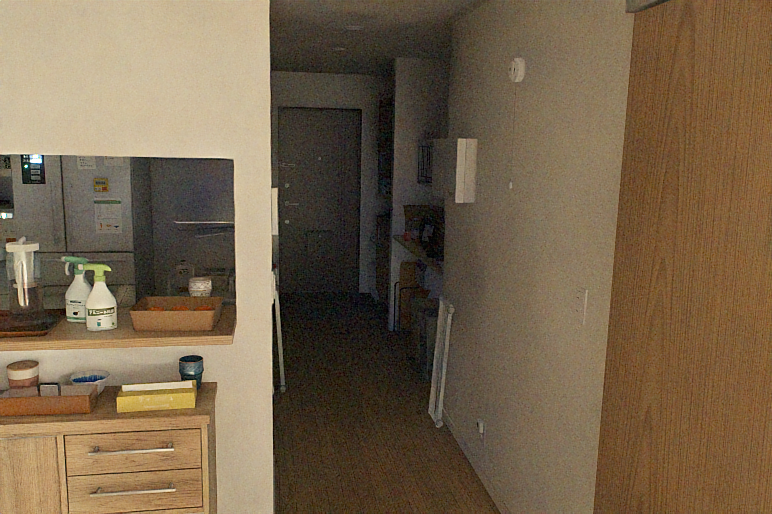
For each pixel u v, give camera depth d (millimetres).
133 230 3975
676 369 1661
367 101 7136
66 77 2074
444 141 3629
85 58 2074
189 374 2205
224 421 2354
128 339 2001
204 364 2306
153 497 2073
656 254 1743
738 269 1438
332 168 7275
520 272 2821
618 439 1943
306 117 7133
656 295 1744
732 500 1463
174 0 2089
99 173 3873
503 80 3011
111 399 2145
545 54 2549
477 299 3417
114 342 1995
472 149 3393
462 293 3687
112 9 2063
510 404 2952
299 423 3984
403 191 5799
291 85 6972
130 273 4001
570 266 2347
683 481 1637
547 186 2538
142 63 2105
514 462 2909
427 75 5660
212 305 2258
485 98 3266
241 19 2132
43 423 1960
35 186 3826
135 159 4050
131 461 2041
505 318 3007
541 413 2611
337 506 3088
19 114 2069
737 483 1447
